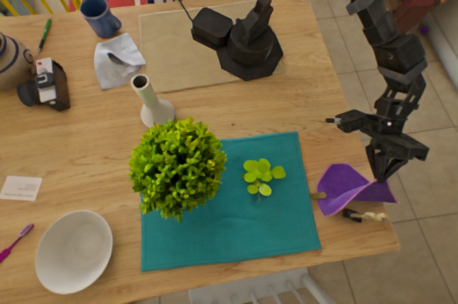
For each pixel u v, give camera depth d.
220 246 0.602
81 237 0.597
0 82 0.660
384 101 0.483
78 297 0.562
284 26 0.842
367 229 0.628
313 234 0.617
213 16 0.776
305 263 0.597
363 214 0.576
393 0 1.891
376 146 0.524
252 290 0.821
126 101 0.730
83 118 0.708
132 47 0.790
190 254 0.594
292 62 0.793
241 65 0.769
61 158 0.667
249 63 0.748
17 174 0.650
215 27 0.762
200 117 0.719
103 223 0.565
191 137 0.490
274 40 0.806
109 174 0.656
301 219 0.628
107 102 0.727
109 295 0.564
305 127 0.718
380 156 0.495
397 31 0.435
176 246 0.599
